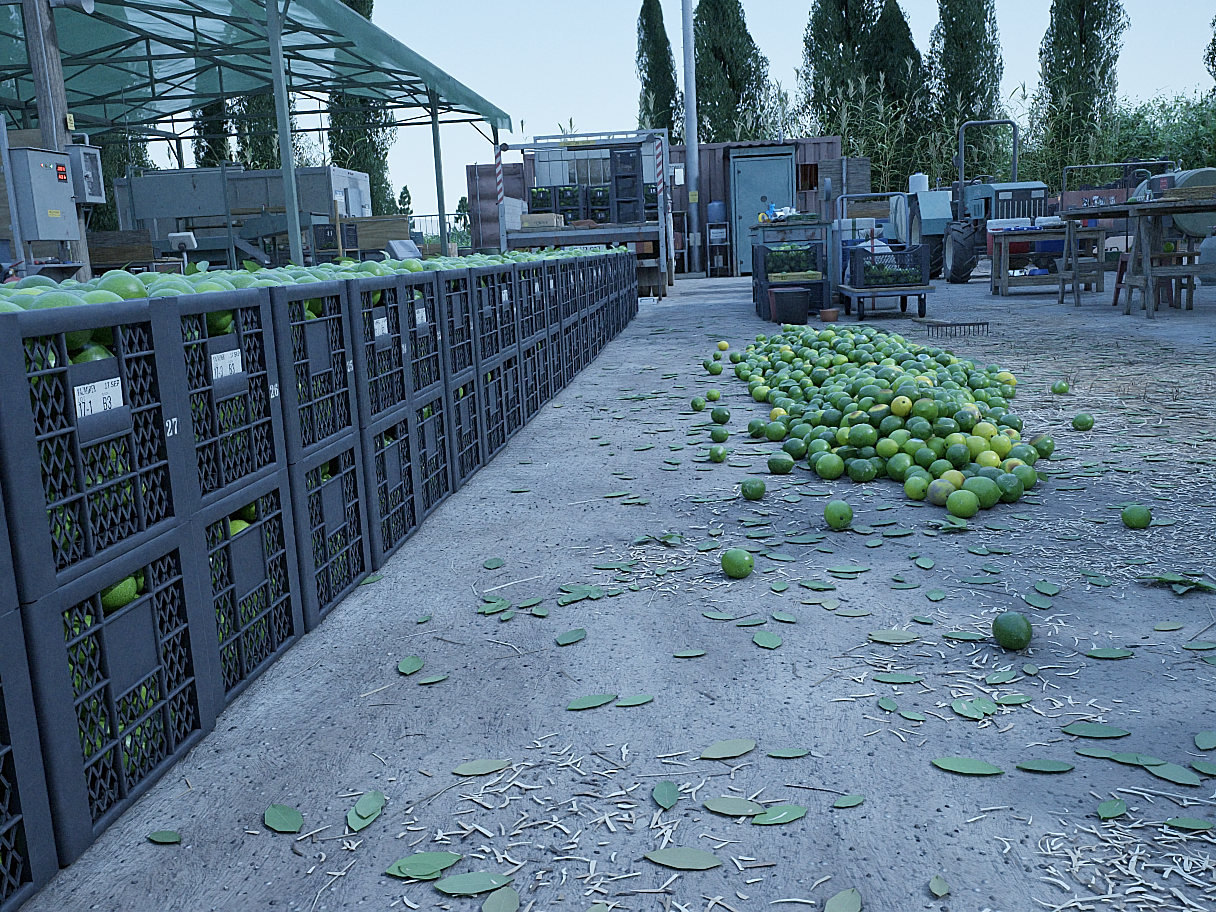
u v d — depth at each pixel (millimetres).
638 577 2141
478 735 1475
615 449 3538
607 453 3472
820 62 25816
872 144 26301
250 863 1188
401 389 2519
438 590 2128
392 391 2443
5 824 1106
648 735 1452
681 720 1493
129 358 1362
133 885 1159
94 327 1272
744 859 1146
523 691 1616
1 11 12821
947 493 2563
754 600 1975
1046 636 1729
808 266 9239
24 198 8286
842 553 2243
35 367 1172
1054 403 3963
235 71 18206
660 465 3240
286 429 1850
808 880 1106
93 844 1246
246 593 1687
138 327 1381
